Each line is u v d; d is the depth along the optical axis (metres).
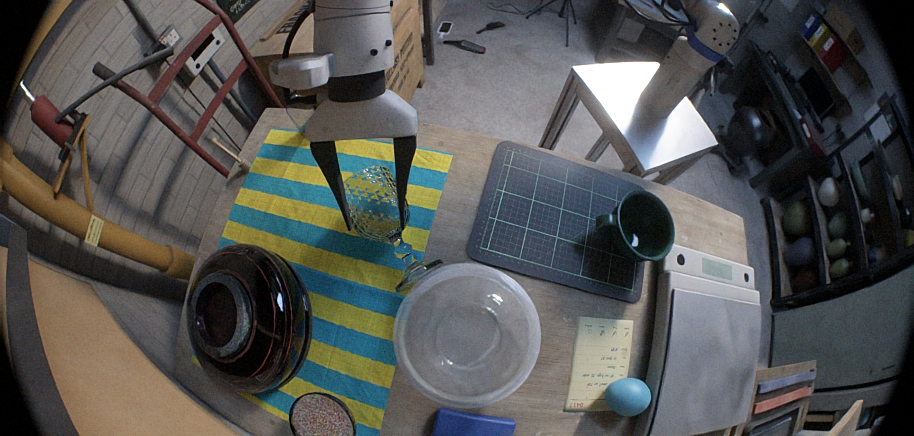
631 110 0.553
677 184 1.517
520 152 0.483
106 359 0.076
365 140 0.489
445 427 0.326
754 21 1.101
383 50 0.211
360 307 0.397
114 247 0.396
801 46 0.850
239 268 0.334
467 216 0.447
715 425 0.277
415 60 1.414
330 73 0.200
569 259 0.424
